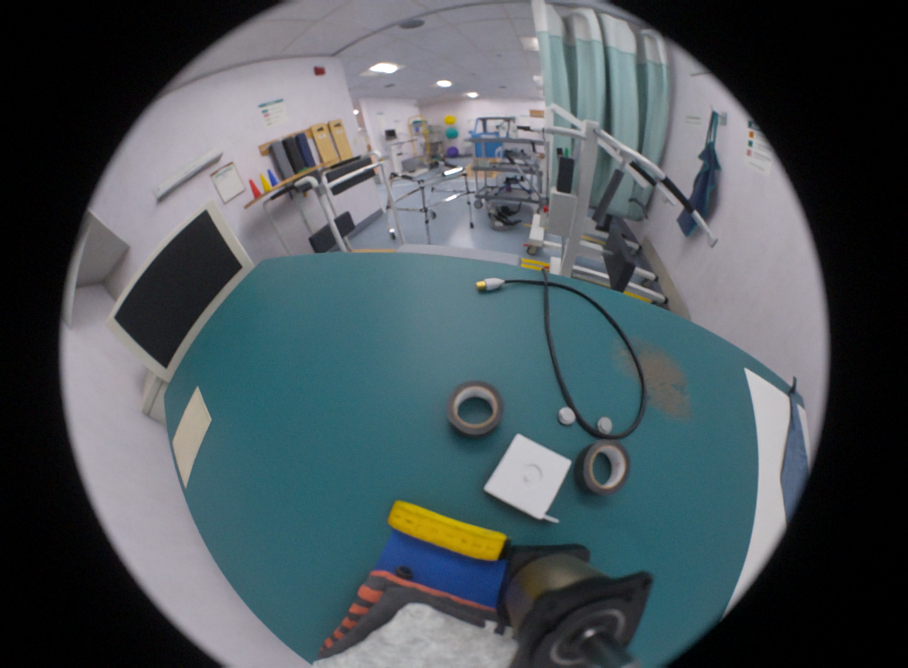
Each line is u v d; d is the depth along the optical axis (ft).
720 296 1.580
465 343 0.750
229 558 0.294
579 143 2.798
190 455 0.558
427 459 0.547
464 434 0.542
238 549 0.335
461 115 16.207
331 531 0.434
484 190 7.240
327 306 0.997
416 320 0.844
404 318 0.860
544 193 4.275
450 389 0.660
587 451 0.440
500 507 0.448
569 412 0.541
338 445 0.592
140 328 0.598
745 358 0.420
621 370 0.598
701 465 0.320
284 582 0.299
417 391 0.670
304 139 3.579
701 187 1.239
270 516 0.444
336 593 0.308
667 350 0.596
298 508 0.471
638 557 0.251
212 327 1.236
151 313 0.707
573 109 2.811
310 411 0.671
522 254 5.262
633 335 0.666
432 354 0.742
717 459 0.294
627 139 2.503
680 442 0.401
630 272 2.257
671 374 0.538
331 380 0.735
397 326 0.840
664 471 0.374
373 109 9.270
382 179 14.235
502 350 0.714
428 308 0.874
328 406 0.675
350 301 0.984
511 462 0.469
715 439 0.338
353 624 0.213
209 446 0.598
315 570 0.350
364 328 0.861
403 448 0.572
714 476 0.268
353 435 0.608
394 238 6.669
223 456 0.571
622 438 0.477
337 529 0.438
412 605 0.227
